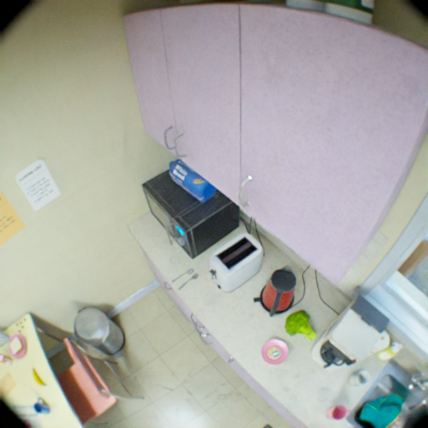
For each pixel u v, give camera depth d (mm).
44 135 942
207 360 1849
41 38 651
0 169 842
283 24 394
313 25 349
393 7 364
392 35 260
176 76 798
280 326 1163
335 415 812
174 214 1311
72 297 1633
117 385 1668
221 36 537
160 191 1425
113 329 1775
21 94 743
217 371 1783
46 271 1348
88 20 744
